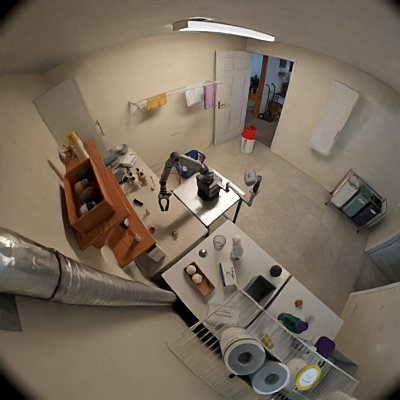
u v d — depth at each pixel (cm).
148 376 20.4
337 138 195.1
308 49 133.8
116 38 70.7
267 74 325.6
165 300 68.8
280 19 39.0
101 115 146.9
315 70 154.1
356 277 157.7
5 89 16.3
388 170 138.0
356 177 197.5
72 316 19.1
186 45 150.2
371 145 148.6
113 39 70.6
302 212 236.4
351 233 204.7
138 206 141.0
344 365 50.7
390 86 69.5
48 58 35.7
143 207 140.3
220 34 150.9
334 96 144.3
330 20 19.6
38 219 27.4
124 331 31.2
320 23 26.3
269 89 348.0
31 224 23.4
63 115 64.2
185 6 32.3
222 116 288.8
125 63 122.9
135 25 49.1
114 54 106.5
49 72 69.4
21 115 29.8
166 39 128.6
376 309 78.4
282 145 300.1
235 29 77.5
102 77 116.8
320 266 179.7
